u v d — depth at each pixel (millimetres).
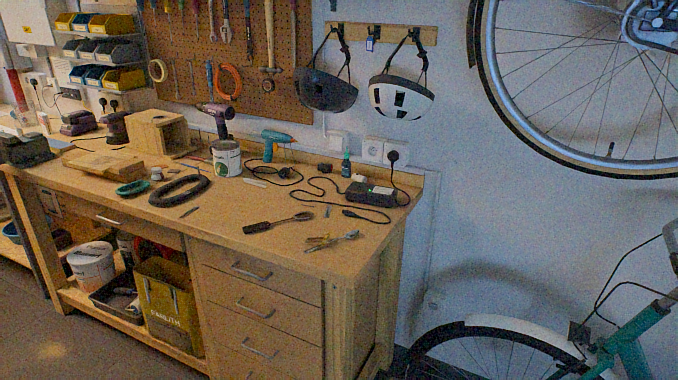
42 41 2125
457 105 1404
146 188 1551
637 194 1261
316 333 1304
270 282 1310
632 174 955
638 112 1180
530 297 1557
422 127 1491
